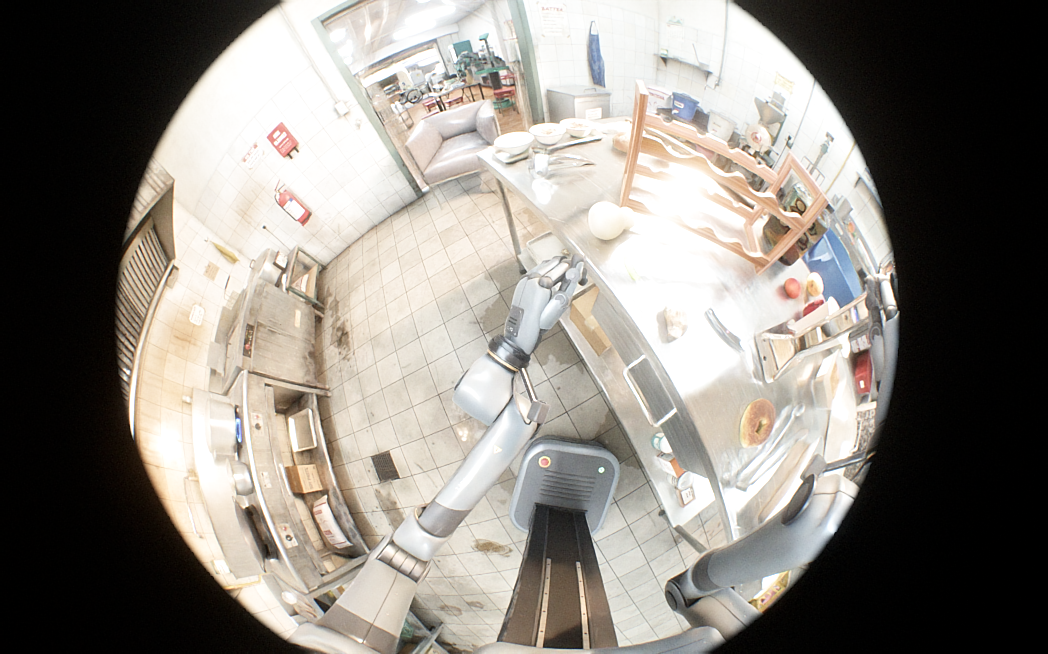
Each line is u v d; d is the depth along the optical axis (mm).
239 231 939
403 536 195
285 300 1210
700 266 343
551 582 247
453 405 1155
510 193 1702
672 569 456
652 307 339
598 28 673
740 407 230
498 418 274
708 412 250
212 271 701
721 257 337
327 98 689
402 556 172
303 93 516
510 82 3676
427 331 1359
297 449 1009
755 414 196
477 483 239
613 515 759
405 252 1685
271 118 484
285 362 1024
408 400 1214
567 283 261
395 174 1633
